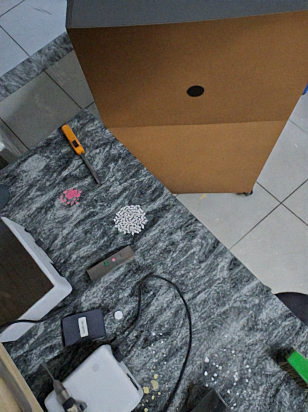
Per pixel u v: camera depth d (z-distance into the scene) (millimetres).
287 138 1904
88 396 688
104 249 871
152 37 805
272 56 859
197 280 825
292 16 758
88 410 680
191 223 874
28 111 2111
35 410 334
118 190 923
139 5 793
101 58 867
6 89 2178
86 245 878
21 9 2384
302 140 1892
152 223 883
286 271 1667
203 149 1290
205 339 781
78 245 880
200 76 921
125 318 810
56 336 811
